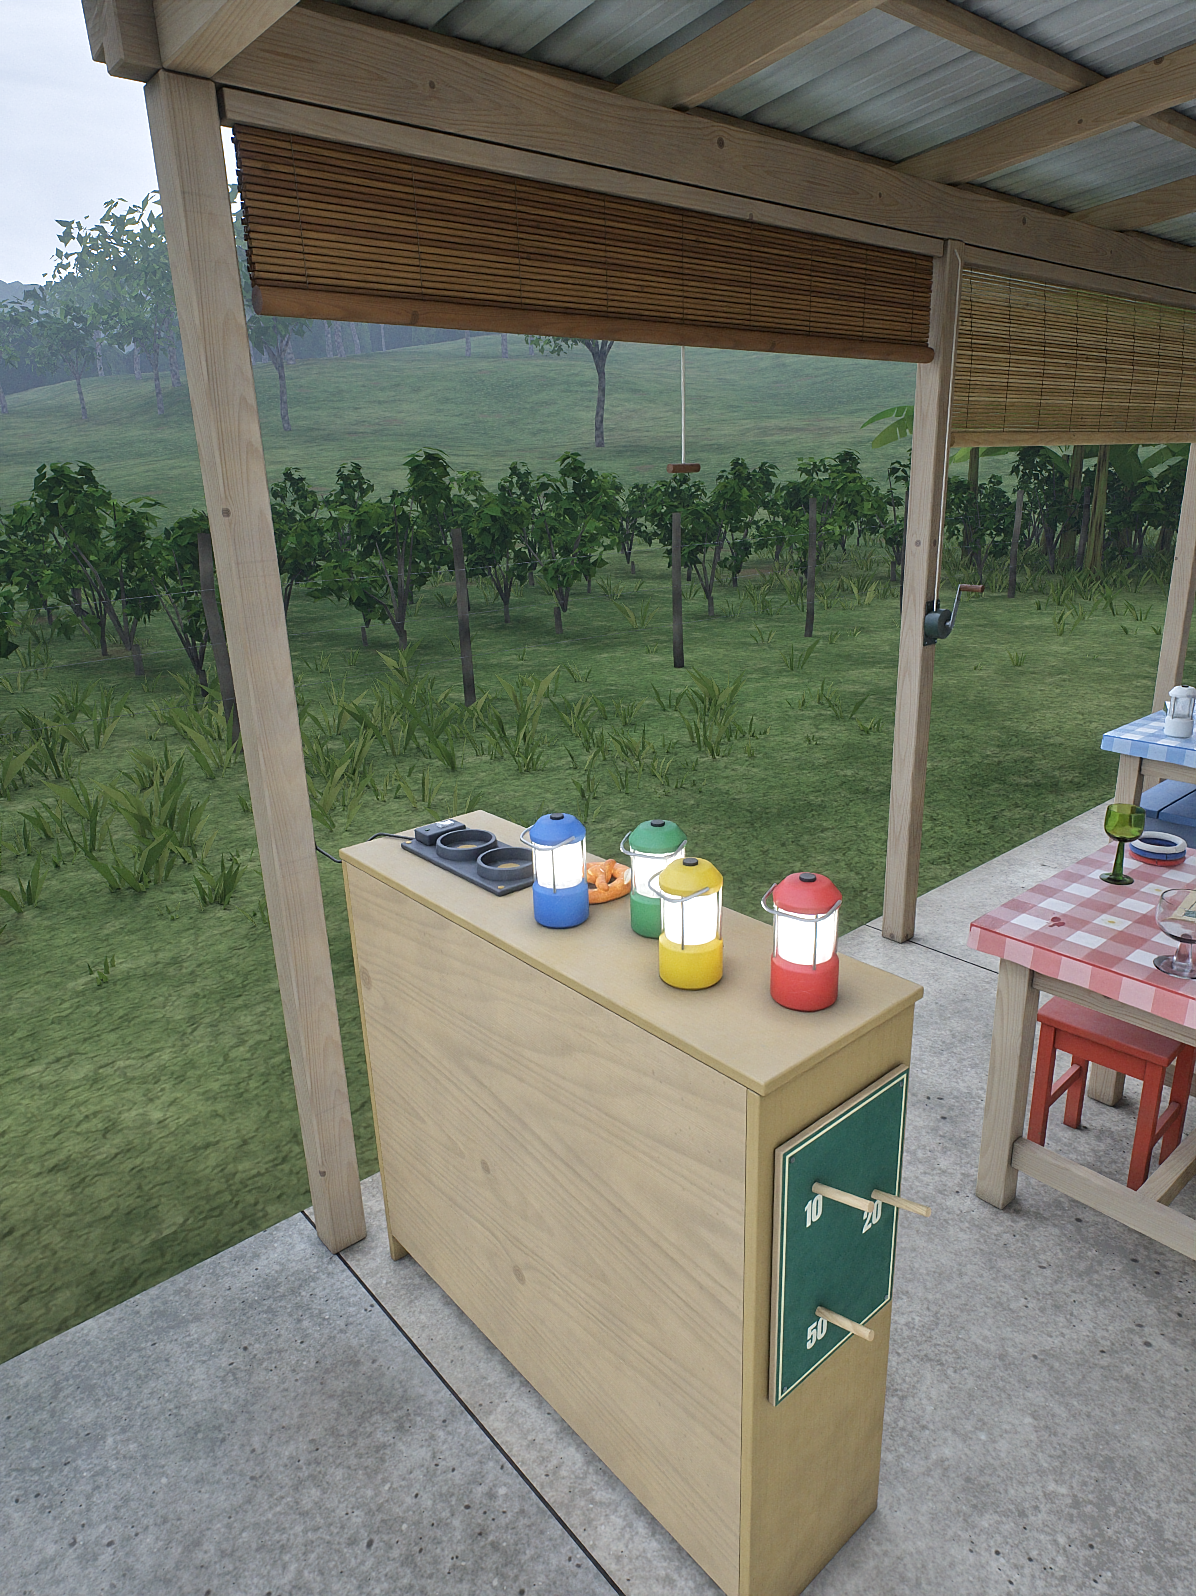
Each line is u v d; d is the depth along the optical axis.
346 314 1.875
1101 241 3.581
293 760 1.991
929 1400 1.919
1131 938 2.102
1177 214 3.543
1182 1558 1.630
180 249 1.683
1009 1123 2.323
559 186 2.128
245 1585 1.638
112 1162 2.727
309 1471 1.824
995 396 3.394
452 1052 1.819
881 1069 1.389
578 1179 1.579
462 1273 2.019
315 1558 1.676
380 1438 1.882
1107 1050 2.316
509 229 2.075
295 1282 2.256
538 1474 1.803
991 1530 1.683
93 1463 1.853
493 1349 2.065
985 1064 2.980
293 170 1.773
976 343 3.272
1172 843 2.518
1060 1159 2.282
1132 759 3.663
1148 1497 1.727
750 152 2.424
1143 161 3.455
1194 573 4.805
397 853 1.968
